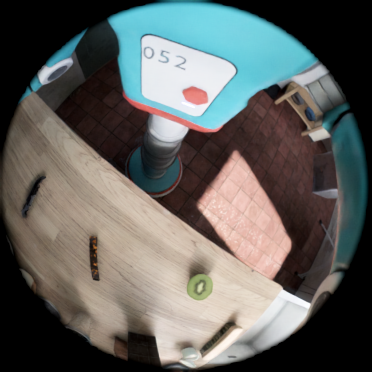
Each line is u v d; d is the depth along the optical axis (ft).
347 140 0.240
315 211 5.346
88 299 0.862
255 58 0.268
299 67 0.219
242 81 0.406
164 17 0.203
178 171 3.631
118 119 3.883
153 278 0.993
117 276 0.940
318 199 5.439
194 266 1.061
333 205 5.838
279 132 5.050
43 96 2.560
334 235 4.994
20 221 0.772
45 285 0.771
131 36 0.309
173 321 0.990
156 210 1.033
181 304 1.018
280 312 2.140
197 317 1.035
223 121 0.724
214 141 4.420
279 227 4.776
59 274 0.828
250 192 4.572
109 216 0.964
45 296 0.749
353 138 0.210
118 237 0.967
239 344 1.902
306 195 5.212
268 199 4.714
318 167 5.055
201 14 0.172
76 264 0.877
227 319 1.090
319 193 5.090
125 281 0.948
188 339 0.998
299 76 0.303
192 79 0.477
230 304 1.104
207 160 4.332
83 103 3.662
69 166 0.918
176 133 1.296
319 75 0.263
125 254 0.967
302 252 5.066
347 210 0.247
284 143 5.075
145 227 1.010
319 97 0.326
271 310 2.143
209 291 0.928
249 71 0.337
